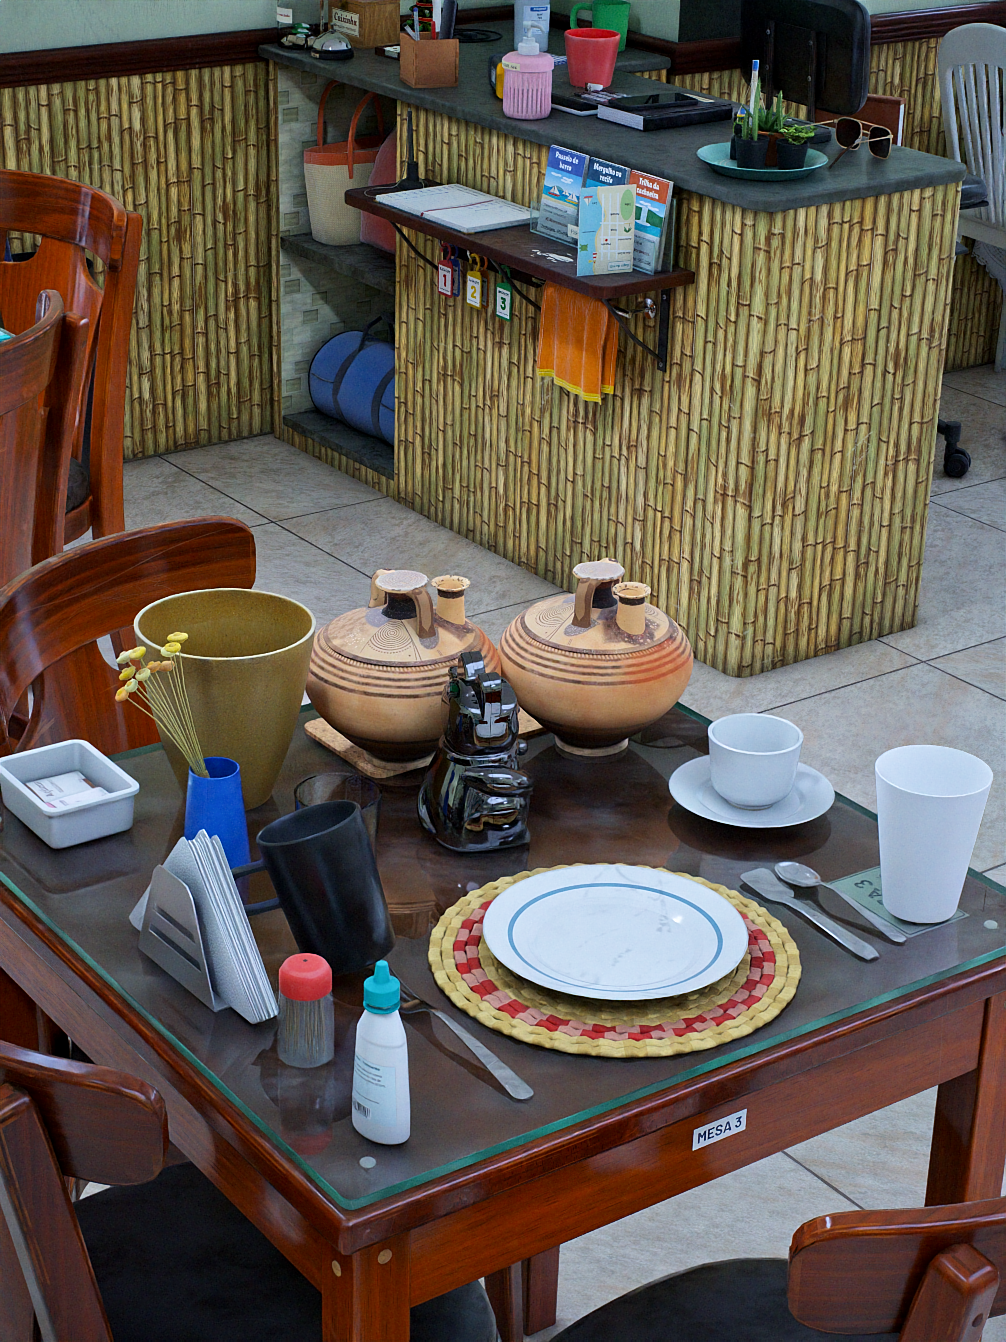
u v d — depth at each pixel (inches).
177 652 82.91
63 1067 61.62
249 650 83.60
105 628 94.43
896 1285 57.59
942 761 76.89
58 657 92.26
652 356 167.78
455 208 174.30
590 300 167.82
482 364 184.28
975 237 218.88
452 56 183.06
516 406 181.96
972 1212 57.09
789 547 166.83
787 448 163.40
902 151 167.55
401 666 81.48
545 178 169.51
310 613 81.37
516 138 174.61
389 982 63.59
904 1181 116.60
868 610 173.87
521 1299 103.59
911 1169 117.49
